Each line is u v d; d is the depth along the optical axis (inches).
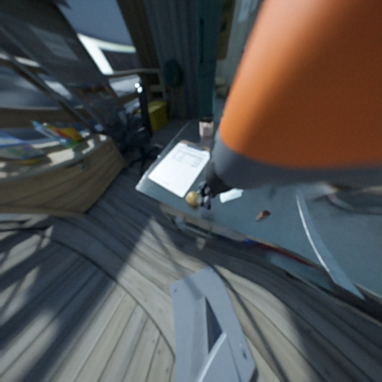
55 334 34.88
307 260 12.50
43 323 36.45
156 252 42.96
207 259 40.61
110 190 63.23
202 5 43.79
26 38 49.51
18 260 46.53
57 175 43.45
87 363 31.54
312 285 27.90
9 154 42.87
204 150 24.16
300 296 33.15
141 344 30.65
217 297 32.61
